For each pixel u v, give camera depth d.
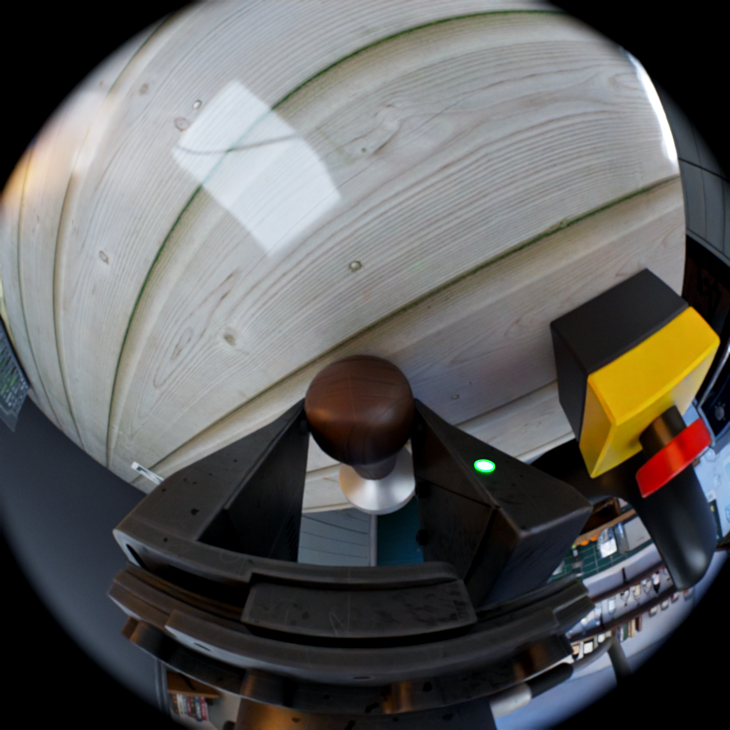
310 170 0.058
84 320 0.087
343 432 0.077
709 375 0.266
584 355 0.071
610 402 0.056
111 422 0.176
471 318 0.092
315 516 1.021
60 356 0.109
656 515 0.152
